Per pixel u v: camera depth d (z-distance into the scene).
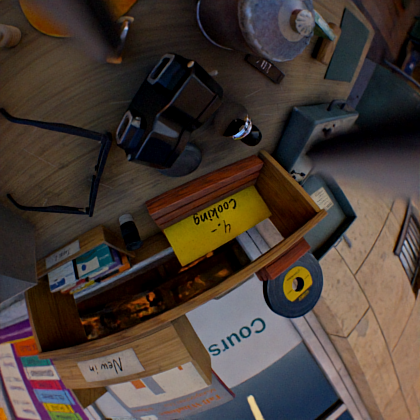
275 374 2.540
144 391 0.232
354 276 0.712
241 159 0.392
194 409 0.223
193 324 0.837
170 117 0.122
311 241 0.544
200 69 0.099
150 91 0.129
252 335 0.795
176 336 0.220
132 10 0.067
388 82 0.791
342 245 0.811
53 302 0.279
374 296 0.624
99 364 0.176
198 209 0.411
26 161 0.122
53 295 0.294
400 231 0.825
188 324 0.324
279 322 0.825
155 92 0.122
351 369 0.482
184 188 0.347
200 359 0.230
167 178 0.313
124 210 0.317
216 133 0.280
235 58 0.167
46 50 0.052
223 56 0.158
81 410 0.347
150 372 0.183
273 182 0.409
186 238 0.406
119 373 0.174
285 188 0.376
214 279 4.282
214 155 0.330
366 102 1.286
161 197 0.337
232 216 0.438
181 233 0.409
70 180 0.190
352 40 0.150
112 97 0.142
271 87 0.238
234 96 0.226
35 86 0.073
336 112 0.313
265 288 0.349
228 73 0.185
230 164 0.382
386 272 0.685
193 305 0.227
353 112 0.340
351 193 1.008
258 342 0.771
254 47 0.095
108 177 0.231
